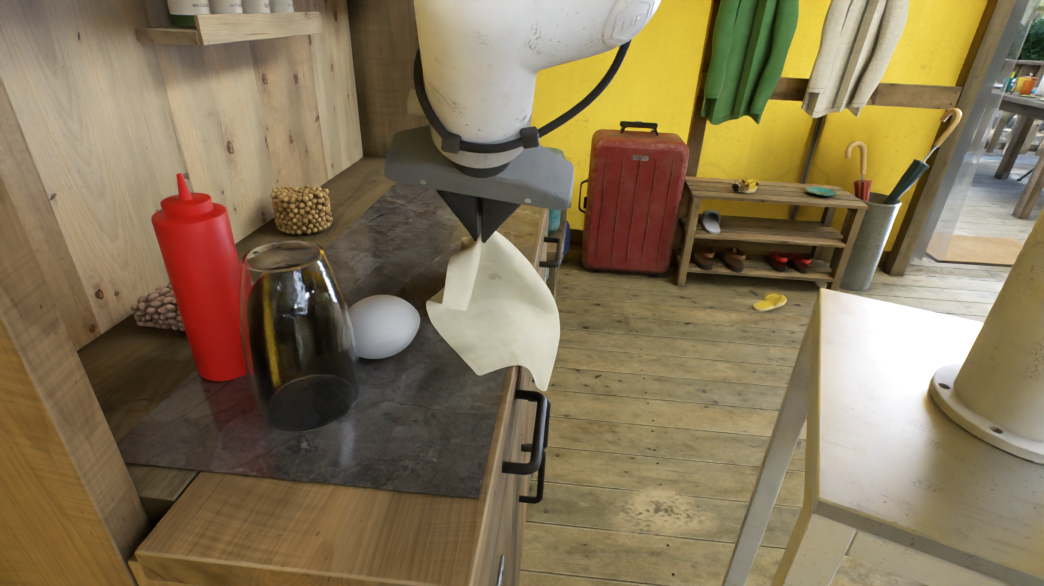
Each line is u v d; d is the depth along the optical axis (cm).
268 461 41.9
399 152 44.3
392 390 50.1
